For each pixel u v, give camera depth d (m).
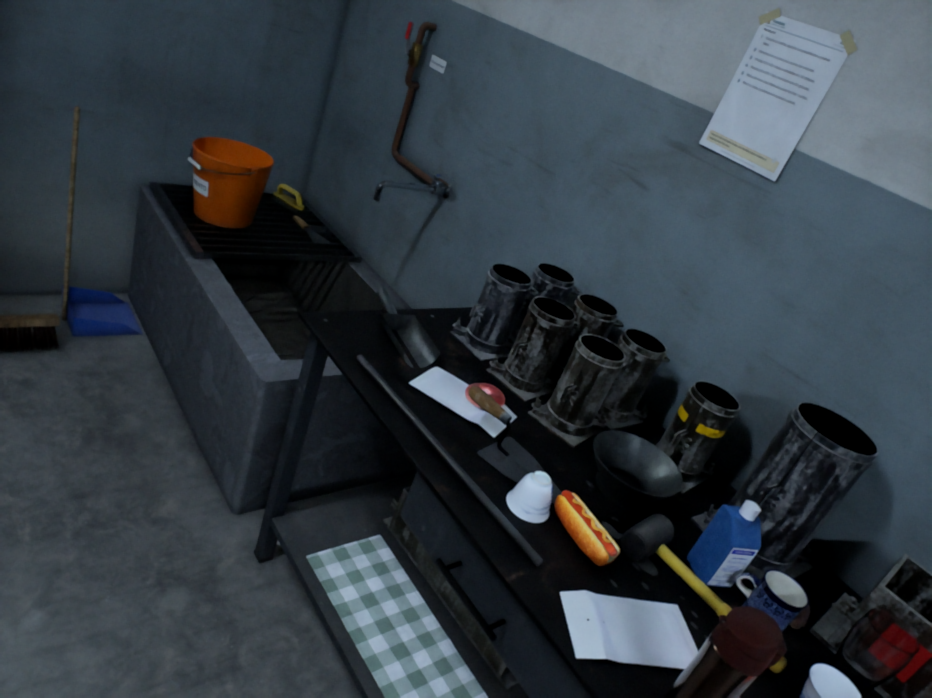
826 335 1.332
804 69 1.332
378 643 1.559
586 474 1.346
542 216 1.902
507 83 1.979
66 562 1.655
